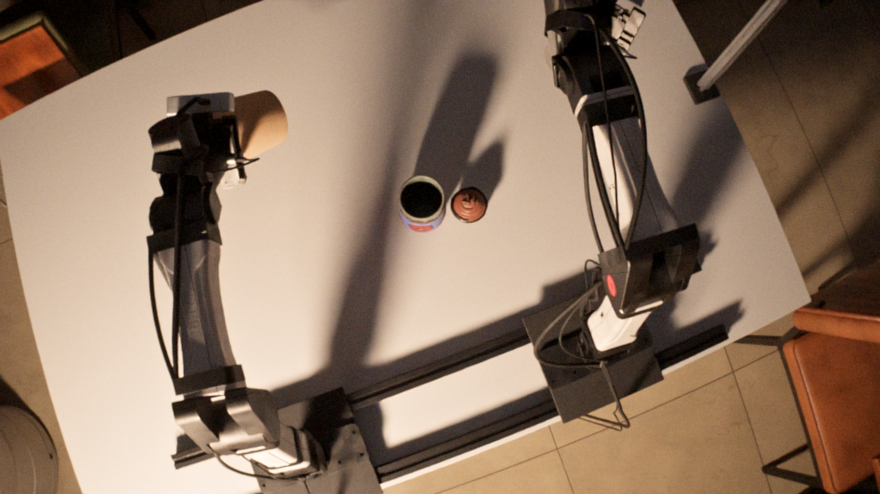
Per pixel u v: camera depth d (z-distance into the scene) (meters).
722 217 1.247
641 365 1.159
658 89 1.298
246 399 0.704
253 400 0.723
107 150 1.277
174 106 0.866
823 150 2.124
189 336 0.725
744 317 1.210
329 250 1.237
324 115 1.287
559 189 1.258
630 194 0.750
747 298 1.217
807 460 1.920
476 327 1.210
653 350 1.200
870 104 2.161
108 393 1.184
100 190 1.261
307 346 1.204
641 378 1.154
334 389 1.154
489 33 1.320
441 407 1.182
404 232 1.243
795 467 1.917
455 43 1.316
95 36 1.706
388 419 1.178
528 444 1.947
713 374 1.982
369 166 1.267
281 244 1.239
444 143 1.276
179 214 0.750
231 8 2.225
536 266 1.230
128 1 1.957
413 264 1.232
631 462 1.933
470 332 1.208
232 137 0.906
